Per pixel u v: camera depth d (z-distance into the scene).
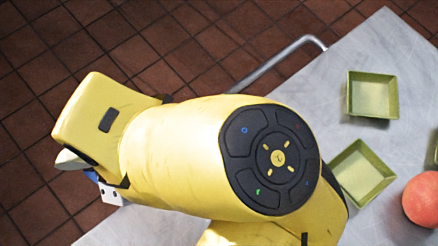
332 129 0.770
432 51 0.841
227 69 1.865
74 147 0.363
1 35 1.886
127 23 1.935
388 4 2.032
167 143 0.305
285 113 0.287
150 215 0.700
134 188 0.362
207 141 0.275
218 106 0.289
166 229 0.693
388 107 0.785
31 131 1.723
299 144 0.287
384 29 0.857
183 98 1.805
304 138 0.289
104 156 0.366
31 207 1.610
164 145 0.308
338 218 0.353
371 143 0.763
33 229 1.580
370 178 0.733
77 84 1.810
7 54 1.851
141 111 0.381
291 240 0.330
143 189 0.355
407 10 2.023
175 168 0.296
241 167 0.268
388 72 0.820
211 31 1.936
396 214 0.717
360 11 2.010
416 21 2.001
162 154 0.308
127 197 0.396
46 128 1.730
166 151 0.304
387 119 0.782
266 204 0.272
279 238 0.329
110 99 0.375
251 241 0.328
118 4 1.972
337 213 0.351
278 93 0.793
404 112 0.789
